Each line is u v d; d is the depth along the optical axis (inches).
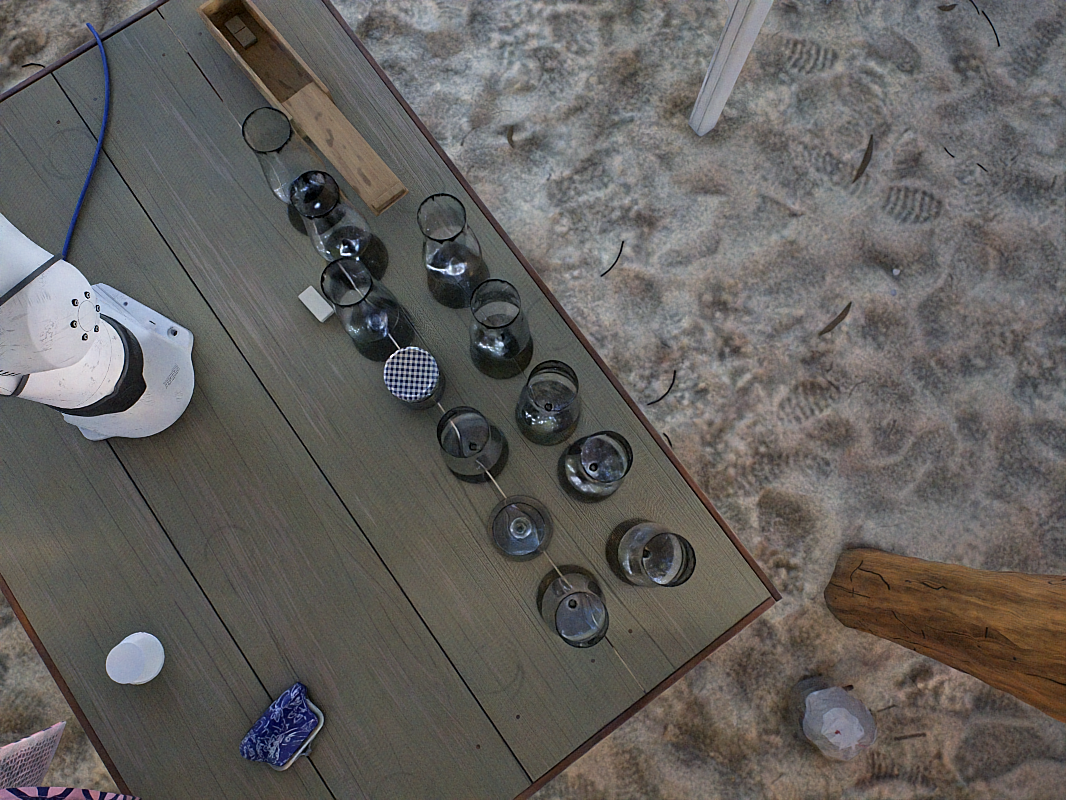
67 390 29.93
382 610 36.15
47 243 39.16
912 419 68.18
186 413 37.70
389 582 36.38
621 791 62.34
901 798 62.73
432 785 34.81
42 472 37.08
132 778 34.69
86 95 40.64
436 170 40.15
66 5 74.41
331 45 41.36
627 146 72.55
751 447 67.50
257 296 38.79
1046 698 39.38
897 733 63.44
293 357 38.26
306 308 38.72
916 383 68.89
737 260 70.59
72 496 36.90
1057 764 63.18
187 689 35.40
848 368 68.90
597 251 70.59
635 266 70.38
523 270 39.23
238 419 37.68
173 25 41.45
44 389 29.05
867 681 63.83
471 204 39.83
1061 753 63.35
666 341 69.10
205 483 37.10
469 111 73.02
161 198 39.66
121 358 32.28
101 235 39.27
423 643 35.91
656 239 70.84
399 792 34.74
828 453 67.38
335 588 36.30
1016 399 68.81
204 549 36.55
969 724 63.74
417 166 40.17
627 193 71.65
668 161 72.36
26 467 37.12
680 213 71.38
